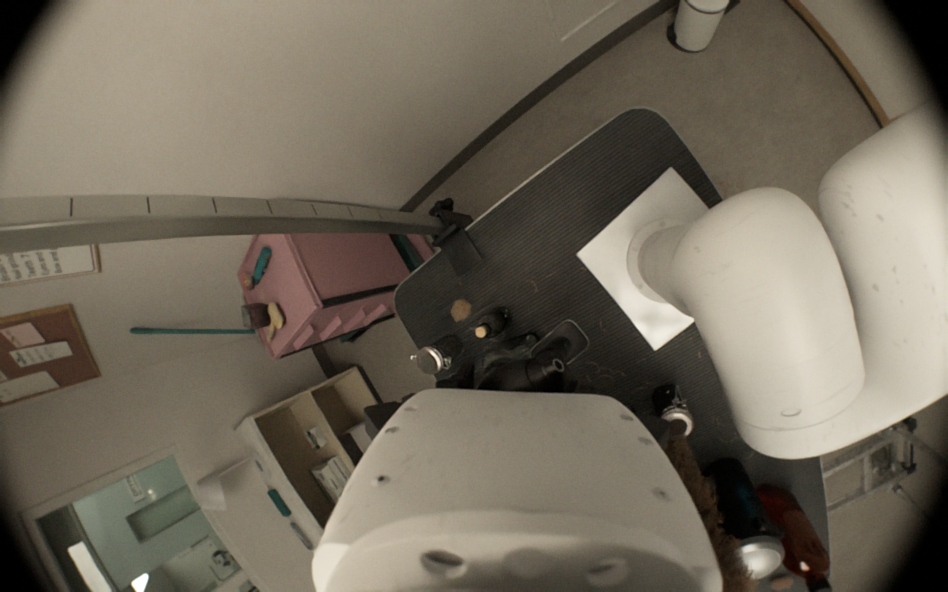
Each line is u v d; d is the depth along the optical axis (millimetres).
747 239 103
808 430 92
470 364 196
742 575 148
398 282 1104
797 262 87
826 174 96
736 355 121
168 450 984
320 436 1478
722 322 124
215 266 893
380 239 1154
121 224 112
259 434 1135
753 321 107
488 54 748
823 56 514
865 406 73
